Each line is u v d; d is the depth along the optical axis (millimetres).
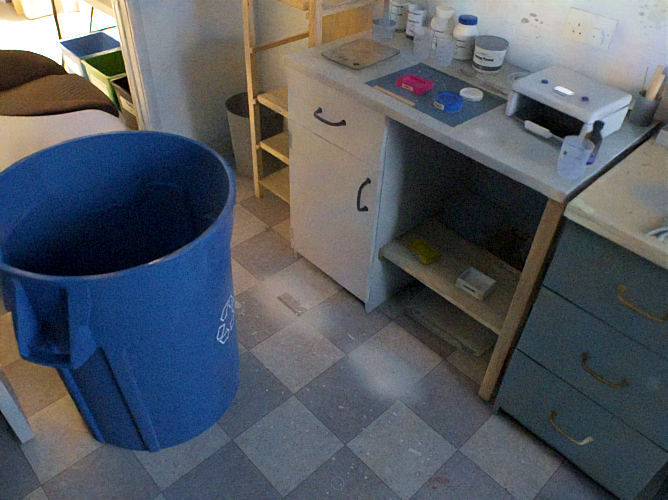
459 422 1785
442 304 2095
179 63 2508
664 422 1304
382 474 1643
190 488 1589
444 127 1446
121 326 1242
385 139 1624
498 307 1739
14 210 1441
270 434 1729
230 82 2761
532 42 1724
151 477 1609
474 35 1743
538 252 1416
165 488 1586
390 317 2119
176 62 2495
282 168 2873
